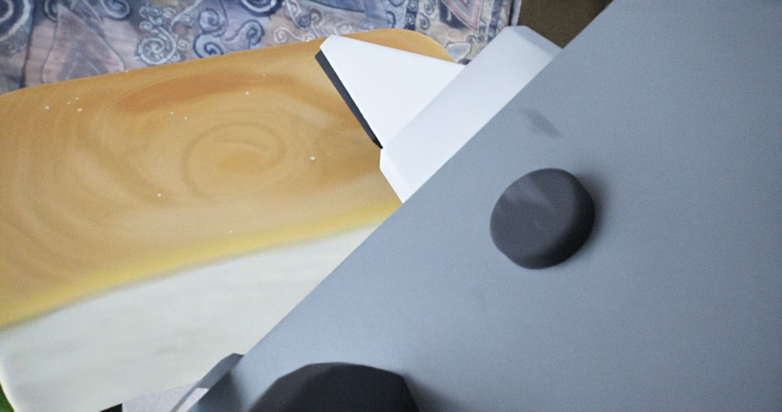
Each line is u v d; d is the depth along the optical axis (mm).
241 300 98
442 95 63
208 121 113
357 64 93
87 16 659
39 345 86
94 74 660
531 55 57
